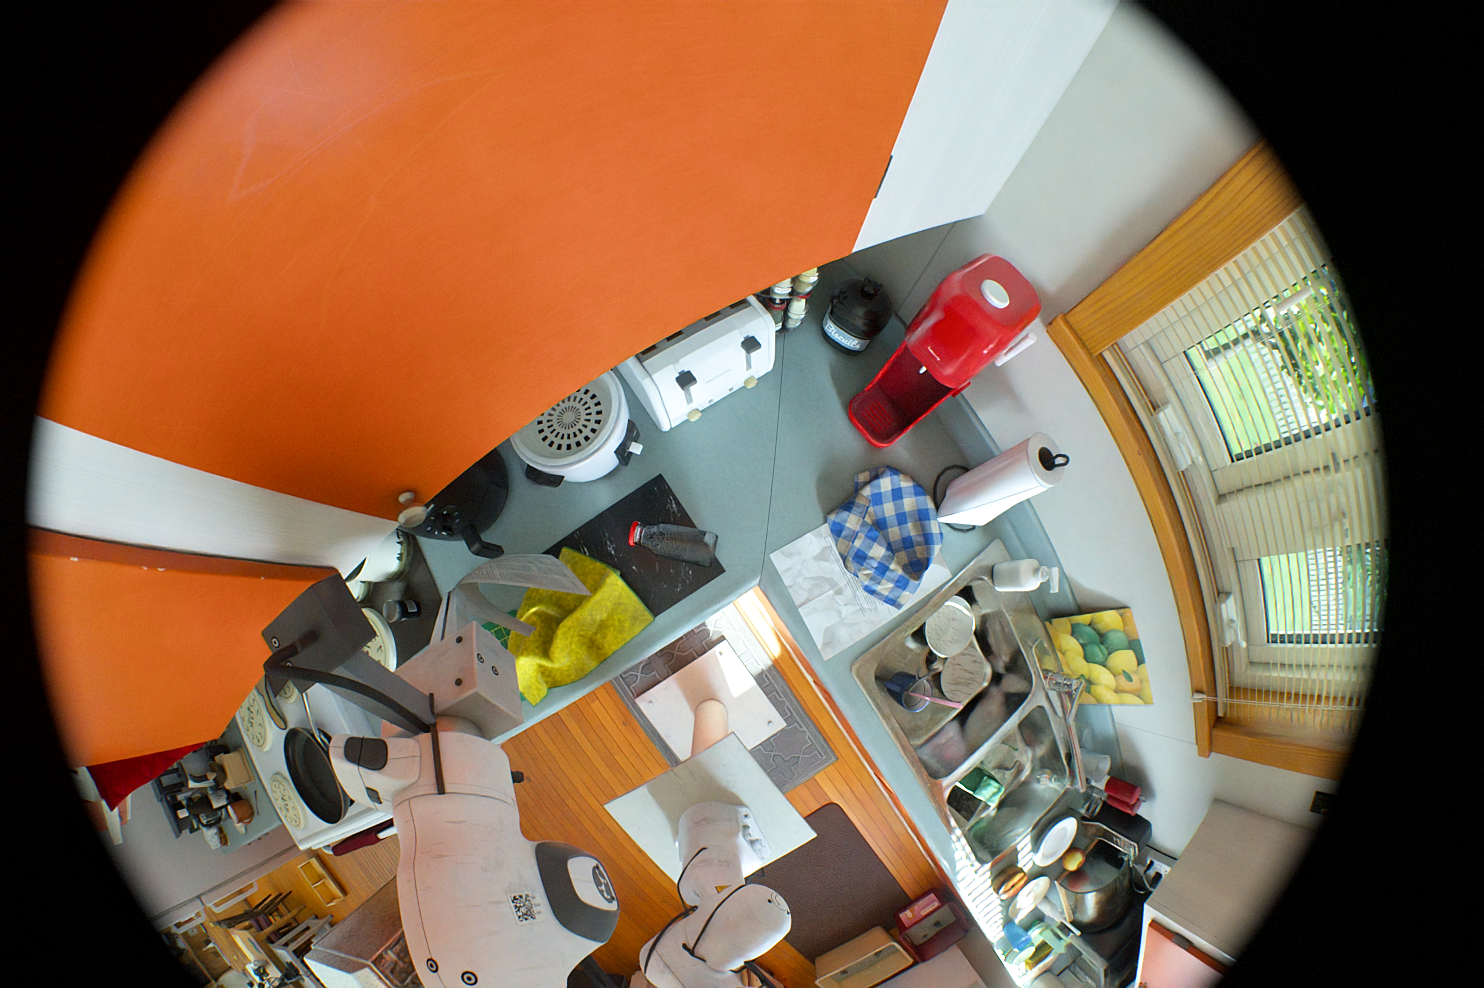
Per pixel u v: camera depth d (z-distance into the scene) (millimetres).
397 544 699
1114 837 492
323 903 1203
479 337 201
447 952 86
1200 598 318
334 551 279
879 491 755
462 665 246
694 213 206
